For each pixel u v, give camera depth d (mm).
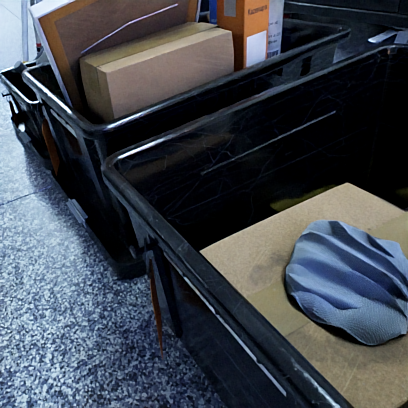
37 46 1704
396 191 676
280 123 566
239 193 582
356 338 316
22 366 575
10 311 667
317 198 479
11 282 726
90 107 673
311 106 582
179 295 436
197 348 473
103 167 453
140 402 501
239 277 397
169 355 548
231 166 553
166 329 584
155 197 511
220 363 405
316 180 656
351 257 353
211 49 608
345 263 358
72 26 578
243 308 261
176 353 549
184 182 524
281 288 376
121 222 664
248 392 358
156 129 587
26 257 777
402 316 314
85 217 792
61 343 596
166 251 335
